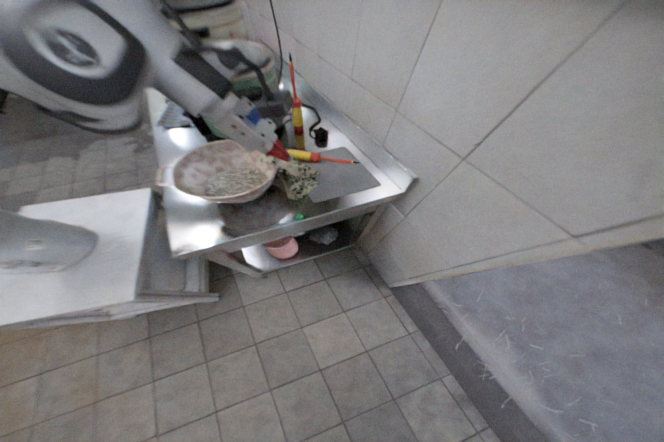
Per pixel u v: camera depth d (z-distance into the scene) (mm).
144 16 200
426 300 886
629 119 174
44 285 495
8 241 415
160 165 539
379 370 756
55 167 1394
